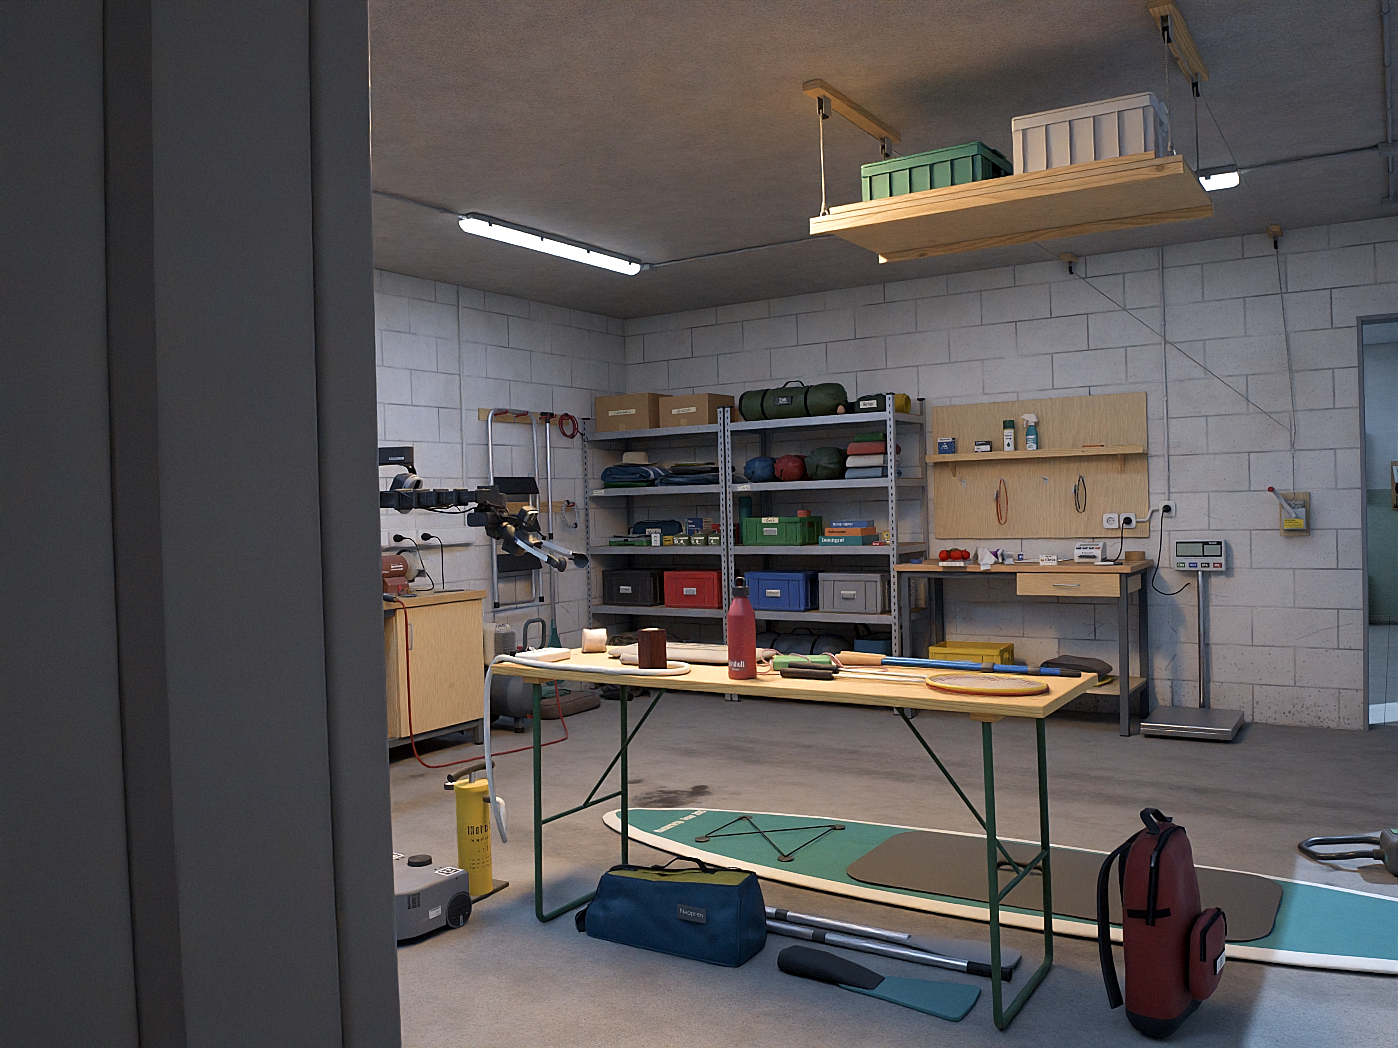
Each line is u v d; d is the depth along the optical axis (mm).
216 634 274
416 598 5306
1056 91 3530
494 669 3212
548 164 4174
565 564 2865
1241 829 3867
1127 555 5802
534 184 4430
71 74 244
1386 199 4863
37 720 236
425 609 5372
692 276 6335
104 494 250
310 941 295
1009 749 5248
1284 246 5486
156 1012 256
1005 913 3108
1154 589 5883
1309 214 5165
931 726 5840
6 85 232
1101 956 2451
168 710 262
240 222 281
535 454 6810
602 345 7541
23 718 234
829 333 6893
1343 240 5339
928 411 6554
